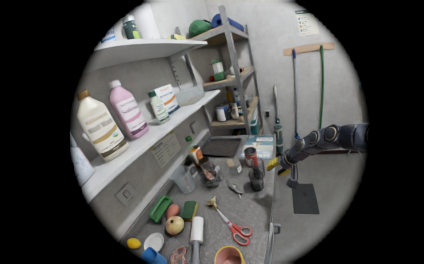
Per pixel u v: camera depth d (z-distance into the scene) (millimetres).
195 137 1105
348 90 1298
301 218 1182
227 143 1102
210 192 716
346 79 1252
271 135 1035
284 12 1162
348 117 1440
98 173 344
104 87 510
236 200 632
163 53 706
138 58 606
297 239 1028
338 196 1217
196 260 408
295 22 1177
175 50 736
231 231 508
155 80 765
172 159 864
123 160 375
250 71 1321
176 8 921
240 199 630
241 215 558
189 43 676
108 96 527
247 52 1515
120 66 572
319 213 1155
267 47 1412
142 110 685
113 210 507
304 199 1337
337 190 1279
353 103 1337
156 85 772
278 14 1195
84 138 435
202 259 434
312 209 1214
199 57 1216
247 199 620
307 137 352
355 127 214
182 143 959
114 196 523
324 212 1143
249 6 1244
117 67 559
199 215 609
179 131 937
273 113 1793
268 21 1267
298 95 1557
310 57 1302
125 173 582
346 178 1350
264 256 395
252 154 738
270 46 1395
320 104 1508
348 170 1426
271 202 572
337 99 1400
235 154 949
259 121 1930
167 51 691
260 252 411
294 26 1203
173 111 740
